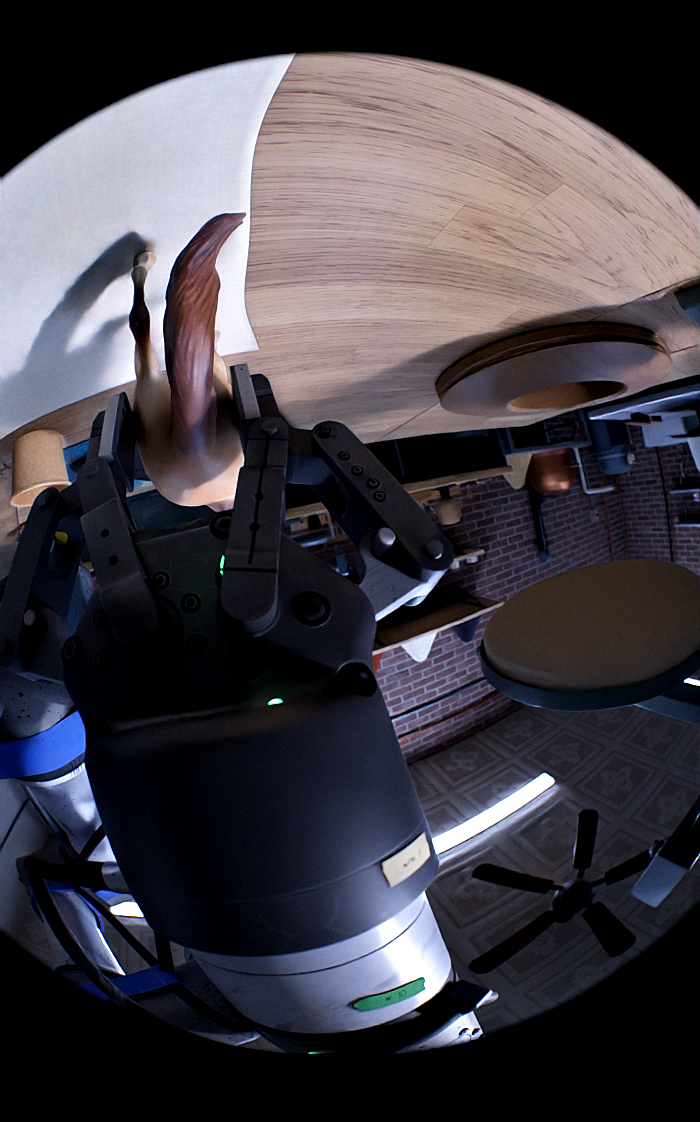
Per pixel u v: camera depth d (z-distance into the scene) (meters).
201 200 0.095
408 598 0.108
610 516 3.498
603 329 0.263
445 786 2.437
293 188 0.103
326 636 0.087
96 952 0.066
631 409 0.828
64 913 0.092
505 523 3.026
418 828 0.060
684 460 2.487
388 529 0.101
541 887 0.970
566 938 0.671
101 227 0.084
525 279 0.201
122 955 0.775
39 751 0.117
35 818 1.826
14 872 1.016
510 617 0.506
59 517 0.097
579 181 0.072
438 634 2.871
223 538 0.096
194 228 0.113
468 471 2.189
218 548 0.095
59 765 0.126
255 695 0.079
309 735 0.056
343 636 0.088
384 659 2.756
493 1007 0.368
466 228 0.143
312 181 0.100
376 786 0.058
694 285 0.122
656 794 1.317
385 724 0.072
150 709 0.074
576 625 0.397
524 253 0.164
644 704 0.385
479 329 0.302
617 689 0.307
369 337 0.299
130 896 0.173
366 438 0.798
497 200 0.111
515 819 1.823
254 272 0.169
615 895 0.774
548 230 0.131
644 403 0.747
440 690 2.900
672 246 0.088
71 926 0.081
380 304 0.239
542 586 0.591
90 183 0.053
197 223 0.110
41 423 0.247
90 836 0.154
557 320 0.274
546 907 0.985
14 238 0.054
